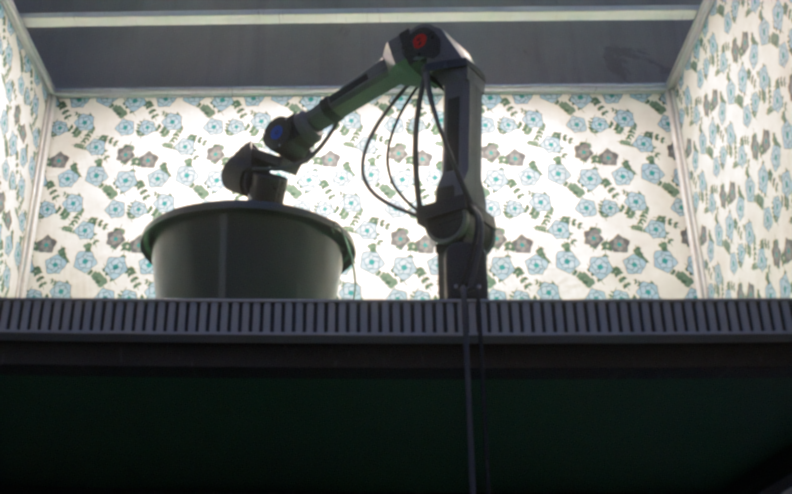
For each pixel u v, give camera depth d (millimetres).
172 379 1463
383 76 1575
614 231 2455
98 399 1567
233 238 1585
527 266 2425
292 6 2943
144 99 2702
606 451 1795
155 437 1770
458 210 1365
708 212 2349
